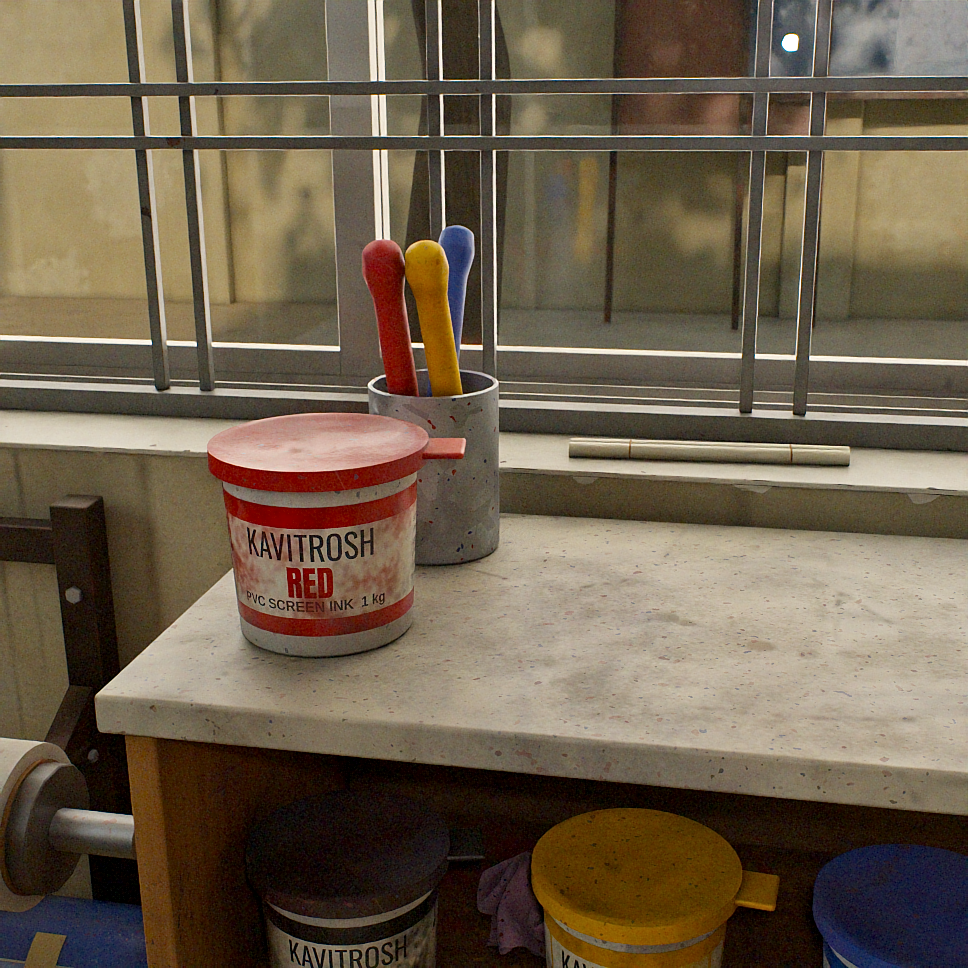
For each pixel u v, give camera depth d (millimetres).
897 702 667
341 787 1025
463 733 646
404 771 1031
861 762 610
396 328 801
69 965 973
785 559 860
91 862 1090
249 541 712
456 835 808
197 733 677
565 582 826
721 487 934
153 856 718
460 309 890
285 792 899
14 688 1109
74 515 998
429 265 763
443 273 771
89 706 1027
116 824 791
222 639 749
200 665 717
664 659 718
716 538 900
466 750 648
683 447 968
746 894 748
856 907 733
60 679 1097
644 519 953
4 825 772
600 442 986
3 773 780
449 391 826
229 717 671
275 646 726
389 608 731
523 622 768
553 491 961
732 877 758
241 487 703
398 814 829
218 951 796
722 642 738
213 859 781
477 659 720
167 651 734
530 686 688
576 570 846
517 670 707
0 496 1058
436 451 723
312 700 676
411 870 771
